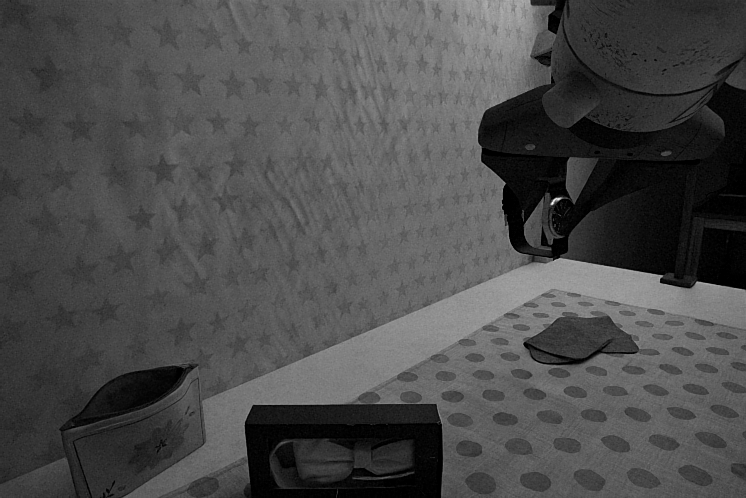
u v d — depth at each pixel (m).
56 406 0.488
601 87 0.199
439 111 0.868
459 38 0.878
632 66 0.180
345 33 0.686
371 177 0.769
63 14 0.441
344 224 0.742
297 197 0.670
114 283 0.512
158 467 0.469
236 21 0.565
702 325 0.811
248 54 0.583
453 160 0.922
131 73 0.492
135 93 0.498
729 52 0.166
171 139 0.532
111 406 0.453
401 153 0.812
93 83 0.468
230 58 0.567
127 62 0.487
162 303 0.553
